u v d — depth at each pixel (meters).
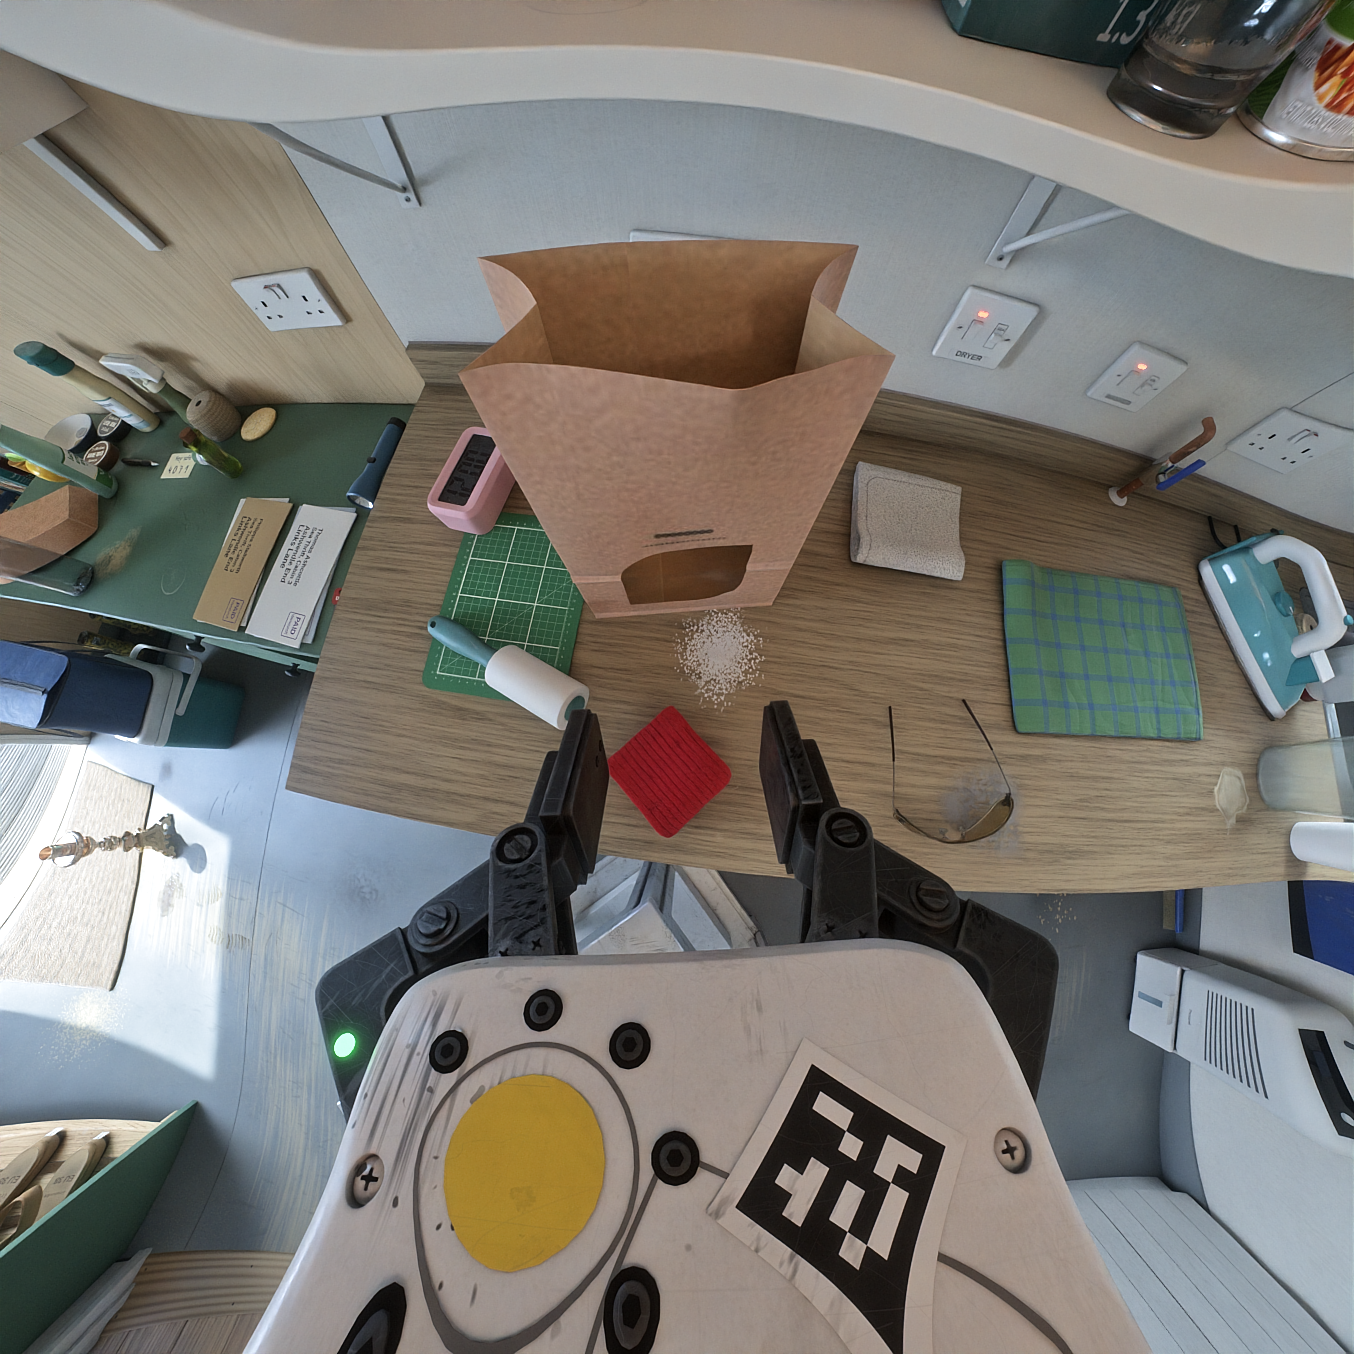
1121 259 0.304
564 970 0.061
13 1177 0.852
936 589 0.518
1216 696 0.500
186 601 0.536
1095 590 0.513
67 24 0.135
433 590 0.492
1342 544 0.533
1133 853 0.445
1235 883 0.435
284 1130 0.960
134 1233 0.884
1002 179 0.276
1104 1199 0.917
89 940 1.049
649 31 0.132
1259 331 0.314
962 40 0.149
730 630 0.494
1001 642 0.504
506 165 0.313
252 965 1.096
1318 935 0.805
